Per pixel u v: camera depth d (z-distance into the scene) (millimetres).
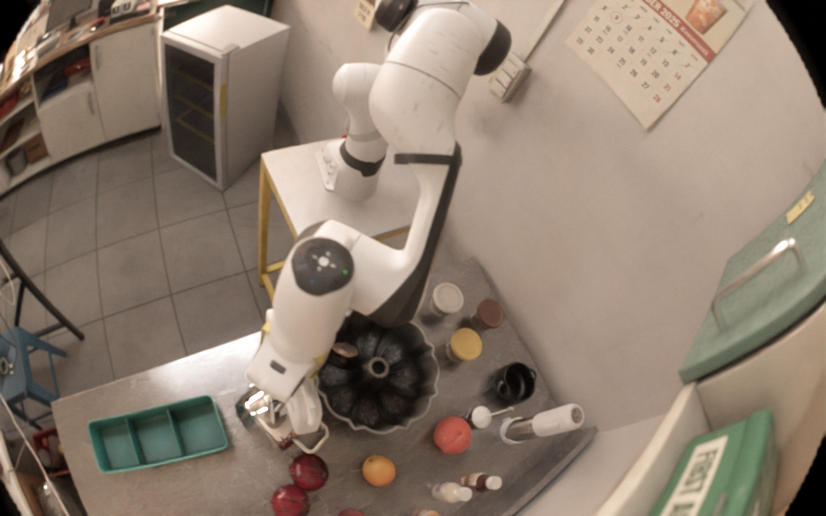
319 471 582
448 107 397
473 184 997
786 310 141
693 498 129
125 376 1213
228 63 1196
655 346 640
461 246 1119
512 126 819
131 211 1567
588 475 625
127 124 1594
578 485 609
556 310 868
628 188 617
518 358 931
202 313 1495
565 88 660
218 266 1629
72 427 459
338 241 408
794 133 247
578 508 516
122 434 513
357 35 1242
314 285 357
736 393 187
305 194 965
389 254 466
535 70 704
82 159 1555
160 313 1412
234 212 1798
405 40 373
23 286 702
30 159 1227
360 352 787
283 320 388
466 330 845
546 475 685
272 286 1685
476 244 1059
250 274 1672
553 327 890
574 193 734
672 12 376
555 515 543
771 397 151
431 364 754
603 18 509
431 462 723
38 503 485
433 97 381
